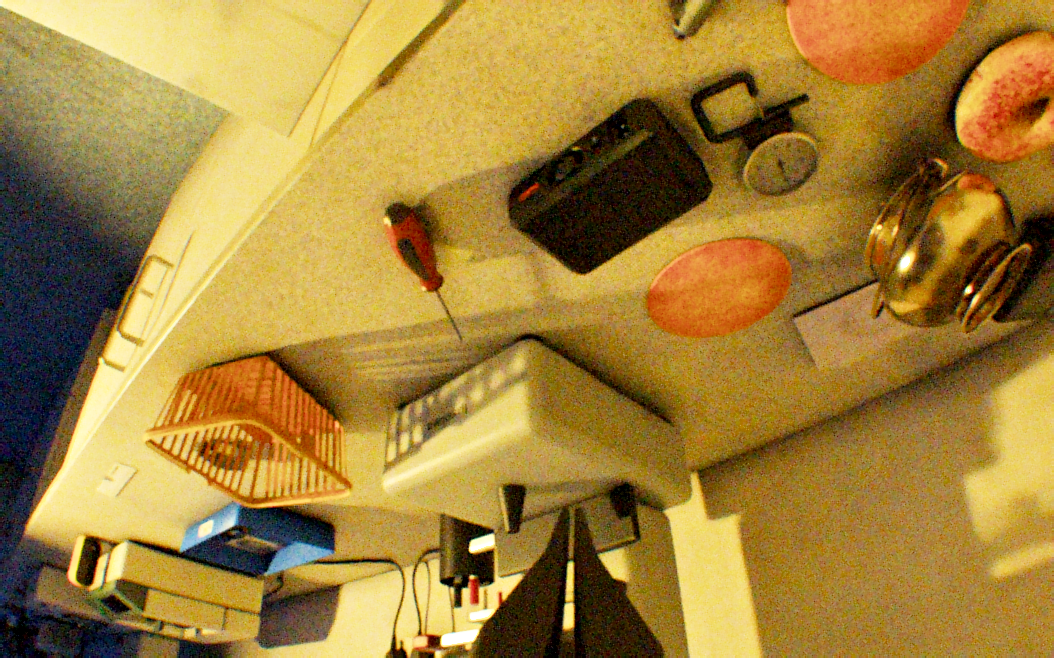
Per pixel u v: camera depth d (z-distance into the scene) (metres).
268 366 0.530
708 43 0.299
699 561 0.711
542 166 0.362
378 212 0.393
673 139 0.317
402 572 1.028
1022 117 0.300
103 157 1.359
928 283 0.325
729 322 0.497
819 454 0.660
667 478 0.561
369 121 0.336
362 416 0.614
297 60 0.287
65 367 2.129
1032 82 0.268
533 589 0.171
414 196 0.383
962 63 0.294
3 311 1.829
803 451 0.677
